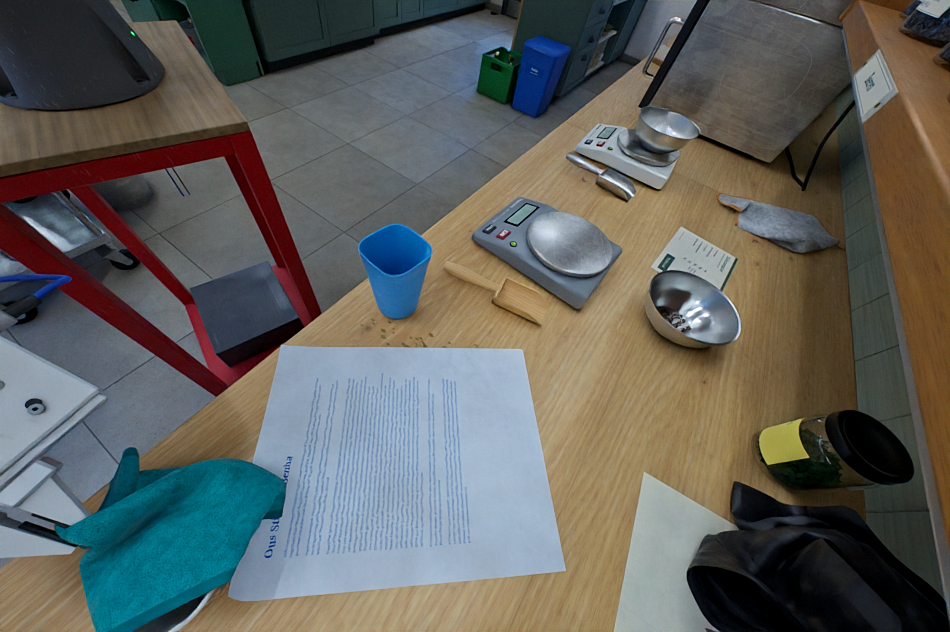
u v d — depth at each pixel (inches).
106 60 19.50
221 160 74.17
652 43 140.35
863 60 13.24
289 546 10.38
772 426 14.27
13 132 17.79
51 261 20.47
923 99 9.03
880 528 12.64
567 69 103.42
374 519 11.07
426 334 15.39
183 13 88.87
